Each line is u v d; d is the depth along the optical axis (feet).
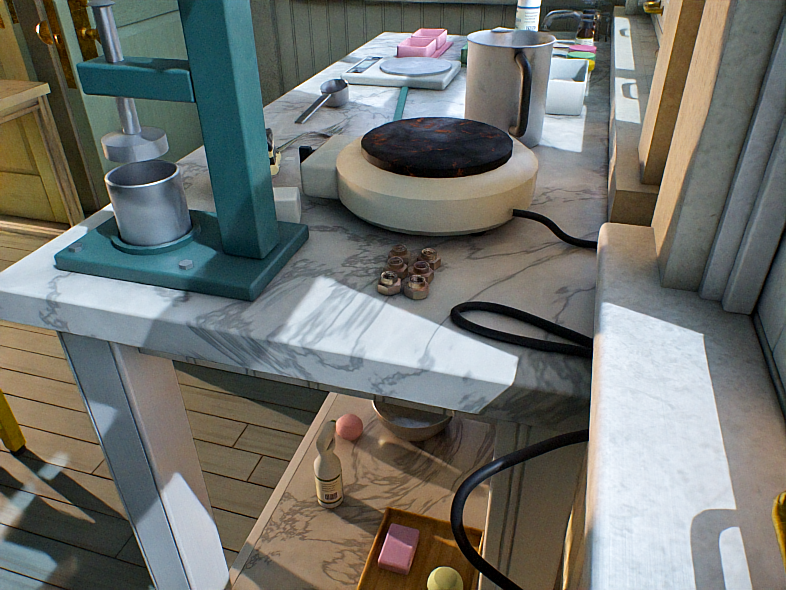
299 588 3.271
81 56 4.697
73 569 4.242
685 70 1.716
